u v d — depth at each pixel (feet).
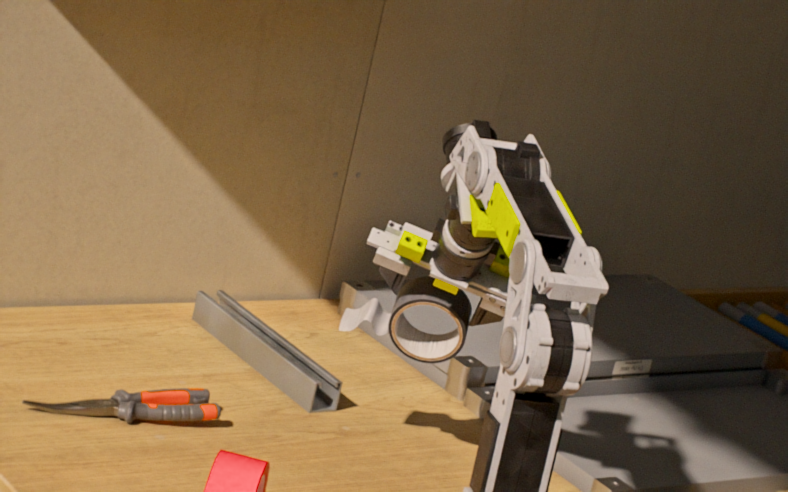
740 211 11.507
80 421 8.078
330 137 9.720
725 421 9.599
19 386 8.267
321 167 9.756
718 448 9.258
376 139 9.878
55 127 8.875
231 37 9.203
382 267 7.970
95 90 8.917
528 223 6.974
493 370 9.170
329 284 10.051
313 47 9.472
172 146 9.245
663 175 11.059
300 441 8.352
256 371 8.953
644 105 10.786
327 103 9.636
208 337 9.207
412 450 8.511
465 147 7.457
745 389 10.074
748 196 11.497
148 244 9.371
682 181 11.158
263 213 9.667
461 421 8.920
